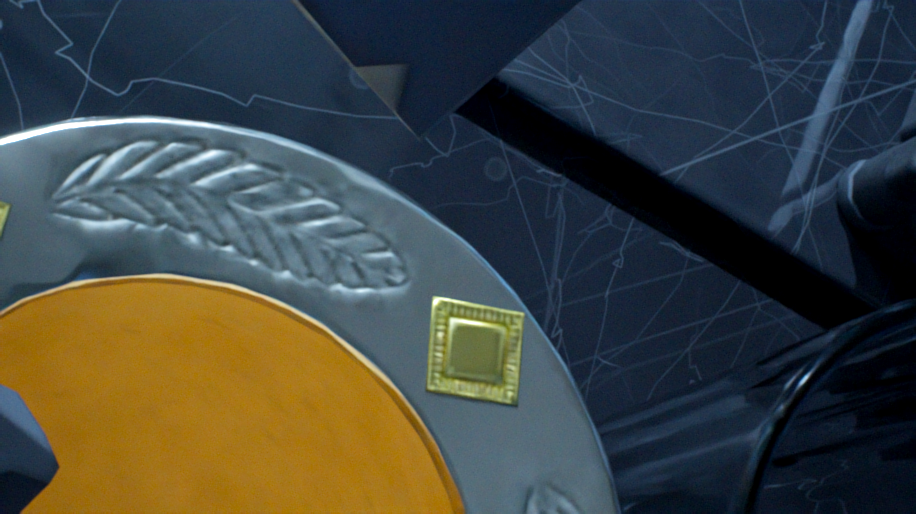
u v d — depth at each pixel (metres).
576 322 0.278
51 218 0.150
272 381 0.207
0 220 0.148
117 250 0.152
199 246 0.155
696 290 0.286
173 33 0.267
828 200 0.289
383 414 0.192
